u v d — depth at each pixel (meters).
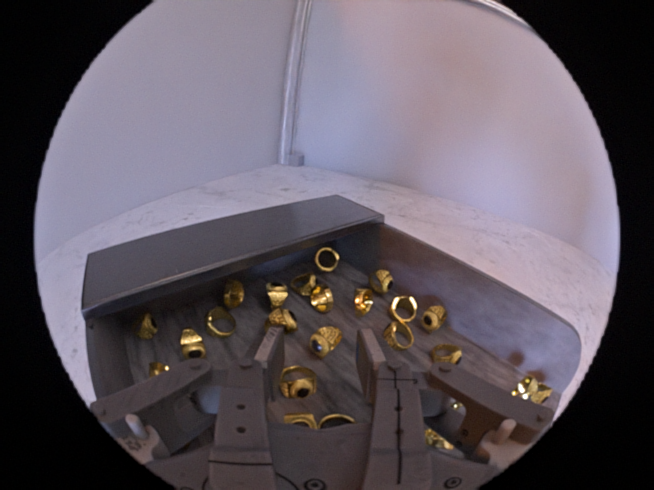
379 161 0.697
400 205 0.532
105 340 0.091
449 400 0.069
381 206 0.509
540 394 0.105
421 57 0.519
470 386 0.060
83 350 0.111
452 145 0.588
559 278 0.308
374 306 0.224
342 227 0.204
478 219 0.529
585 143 0.350
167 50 0.299
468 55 0.455
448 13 0.409
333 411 0.129
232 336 0.173
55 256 0.195
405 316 0.214
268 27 0.504
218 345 0.162
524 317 0.145
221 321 0.184
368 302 0.214
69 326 0.121
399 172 0.684
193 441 0.090
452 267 0.191
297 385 0.129
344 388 0.145
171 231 0.166
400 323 0.187
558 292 0.268
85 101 0.186
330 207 0.242
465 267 0.182
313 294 0.215
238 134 0.593
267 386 0.084
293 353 0.168
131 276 0.113
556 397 0.100
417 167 0.656
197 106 0.441
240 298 0.206
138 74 0.272
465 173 0.600
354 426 0.052
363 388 0.095
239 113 0.566
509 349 0.157
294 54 0.621
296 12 0.549
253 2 0.404
